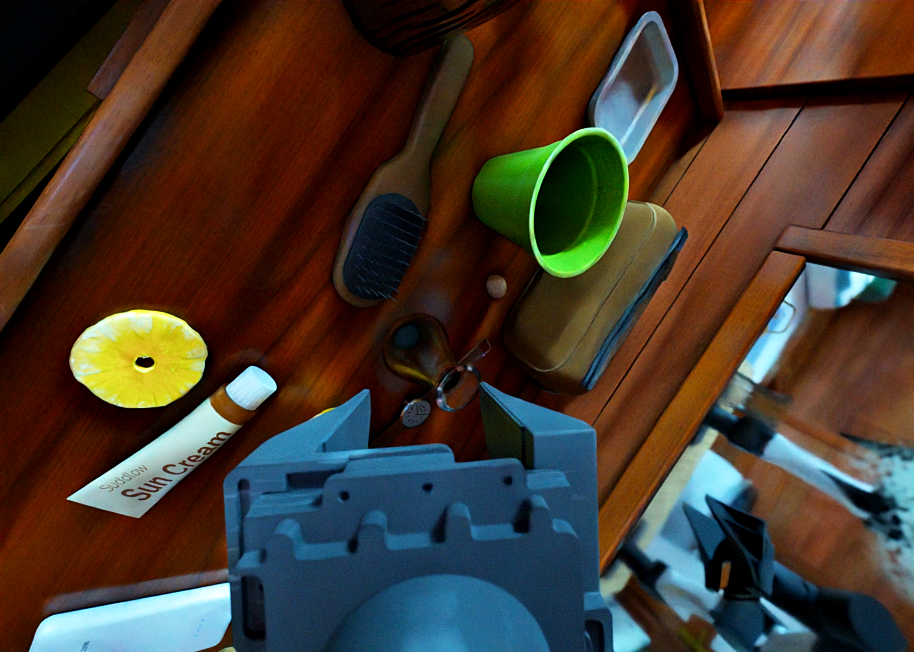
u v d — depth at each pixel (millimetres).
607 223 341
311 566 82
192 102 230
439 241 366
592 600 112
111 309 245
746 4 554
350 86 275
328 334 337
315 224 296
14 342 225
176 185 240
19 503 256
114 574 309
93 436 265
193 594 348
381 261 315
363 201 295
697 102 509
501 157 344
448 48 289
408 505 90
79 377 241
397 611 77
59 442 256
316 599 82
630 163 484
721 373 373
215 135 242
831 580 280
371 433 407
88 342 238
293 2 240
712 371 379
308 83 260
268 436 341
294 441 113
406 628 72
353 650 72
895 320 318
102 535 293
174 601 336
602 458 431
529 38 341
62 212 196
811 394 332
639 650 332
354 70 272
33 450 249
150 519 309
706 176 499
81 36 643
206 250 262
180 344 267
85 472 271
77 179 194
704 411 371
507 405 143
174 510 317
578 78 388
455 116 328
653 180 526
